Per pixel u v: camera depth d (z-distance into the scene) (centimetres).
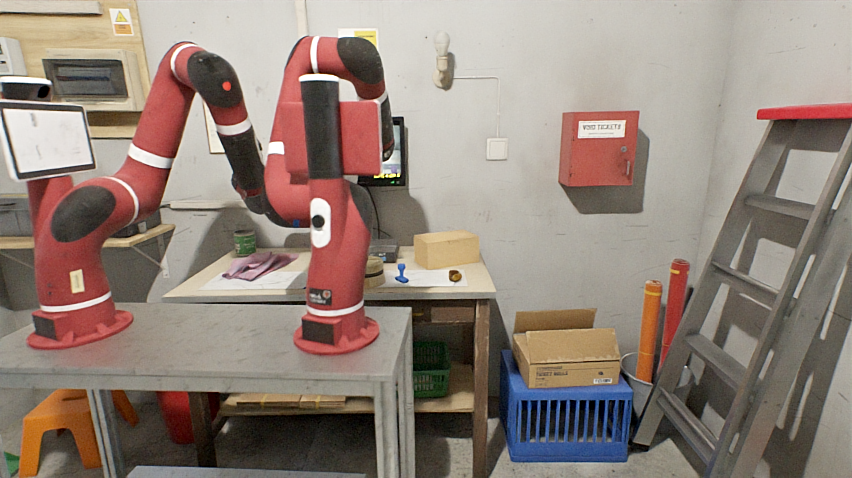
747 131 165.3
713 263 150.9
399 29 172.8
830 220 116.6
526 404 202.2
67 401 178.9
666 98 179.3
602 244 194.4
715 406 185.9
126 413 192.9
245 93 178.6
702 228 191.9
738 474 129.8
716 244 150.8
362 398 177.1
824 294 118.5
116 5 169.6
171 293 143.2
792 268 121.0
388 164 178.1
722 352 149.6
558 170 186.3
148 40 173.9
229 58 175.4
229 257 180.6
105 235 109.8
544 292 199.9
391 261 168.7
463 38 173.6
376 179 179.7
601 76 177.2
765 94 156.9
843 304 129.3
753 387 127.6
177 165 185.7
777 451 154.4
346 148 99.9
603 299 200.8
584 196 189.1
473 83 177.7
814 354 138.9
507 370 179.5
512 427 169.6
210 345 107.2
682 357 165.4
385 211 190.6
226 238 193.5
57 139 106.4
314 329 104.2
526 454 171.6
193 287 148.1
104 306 114.6
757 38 160.7
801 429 144.5
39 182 103.5
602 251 195.2
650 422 173.6
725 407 179.8
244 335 111.9
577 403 166.0
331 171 98.0
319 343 104.5
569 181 172.6
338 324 102.7
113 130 180.8
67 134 109.6
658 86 178.2
